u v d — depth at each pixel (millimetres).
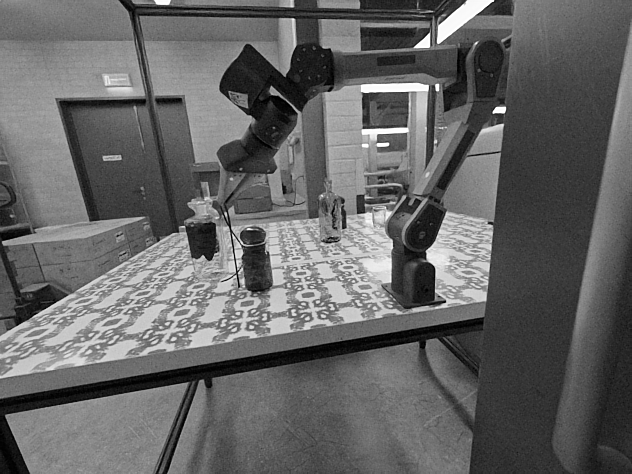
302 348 429
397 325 438
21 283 2176
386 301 478
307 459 1065
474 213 1444
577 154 210
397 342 458
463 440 1096
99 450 1162
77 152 3874
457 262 641
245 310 482
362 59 382
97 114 3870
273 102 378
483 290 493
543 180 238
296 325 422
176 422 1035
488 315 319
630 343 190
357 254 754
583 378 169
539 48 229
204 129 4016
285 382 1469
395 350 1663
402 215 478
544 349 254
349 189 1495
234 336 405
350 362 1586
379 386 1397
